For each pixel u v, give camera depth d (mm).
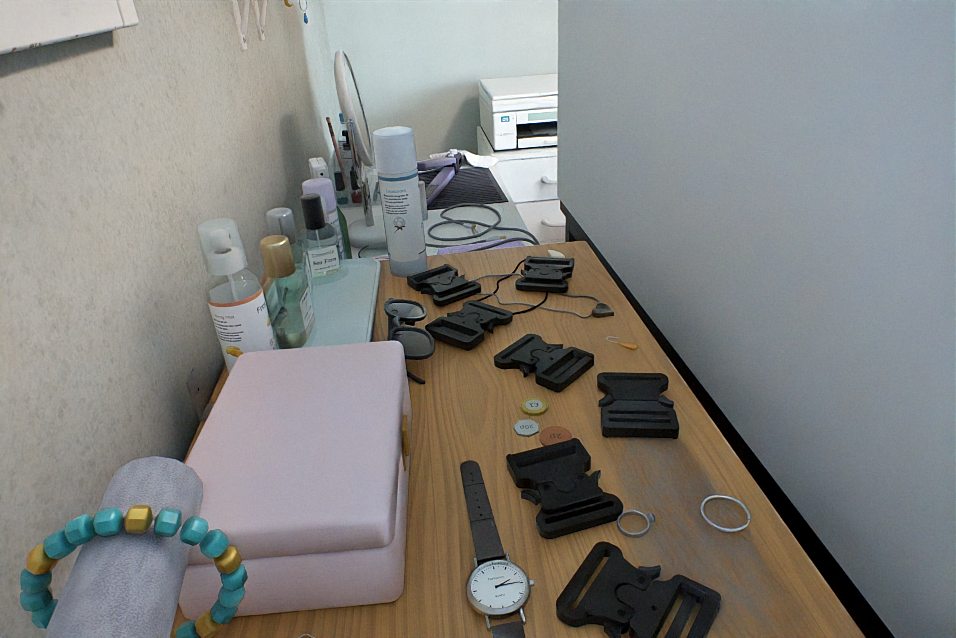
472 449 493
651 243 845
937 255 384
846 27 439
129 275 481
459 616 367
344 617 371
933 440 403
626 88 873
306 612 375
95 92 458
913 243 401
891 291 424
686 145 708
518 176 1805
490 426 516
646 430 487
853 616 530
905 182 402
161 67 587
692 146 693
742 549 397
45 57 399
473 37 1998
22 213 359
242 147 837
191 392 532
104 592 177
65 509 370
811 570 381
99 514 190
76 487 383
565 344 619
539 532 413
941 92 368
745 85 574
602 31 946
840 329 481
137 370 477
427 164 1328
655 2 747
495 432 509
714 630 351
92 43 461
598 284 728
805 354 529
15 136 360
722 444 482
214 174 709
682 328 775
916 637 437
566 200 1278
